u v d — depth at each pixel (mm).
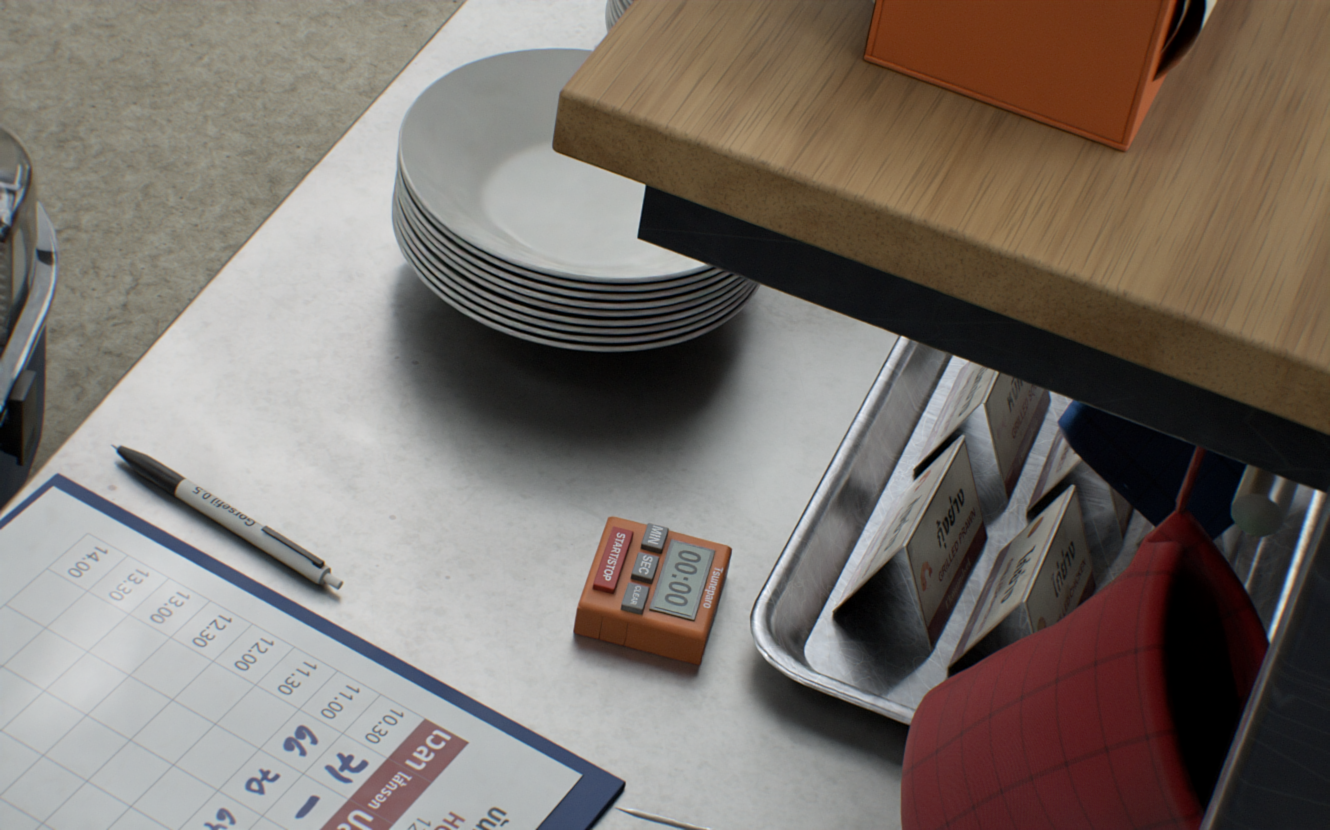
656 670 1384
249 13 3271
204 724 1312
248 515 1422
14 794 1266
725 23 806
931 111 788
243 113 3130
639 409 1522
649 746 1347
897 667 1408
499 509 1451
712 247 793
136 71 3159
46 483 1412
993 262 750
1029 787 1073
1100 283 742
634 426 1512
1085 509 1513
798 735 1366
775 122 774
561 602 1409
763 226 771
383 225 1606
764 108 778
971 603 1448
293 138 3110
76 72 3143
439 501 1449
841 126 777
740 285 1525
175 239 2956
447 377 1519
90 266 2905
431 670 1363
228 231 2977
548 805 1306
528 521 1447
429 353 1531
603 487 1474
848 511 1474
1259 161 794
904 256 759
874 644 1417
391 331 1540
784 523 1473
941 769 1146
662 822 1303
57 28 3198
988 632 1435
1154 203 771
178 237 2959
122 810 1268
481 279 1488
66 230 2942
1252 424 759
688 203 788
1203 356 742
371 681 1346
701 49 794
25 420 2369
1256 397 743
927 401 1559
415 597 1397
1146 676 996
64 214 2960
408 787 1302
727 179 766
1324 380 732
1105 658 1022
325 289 1558
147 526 1401
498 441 1488
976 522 1468
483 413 1502
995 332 774
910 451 1527
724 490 1485
